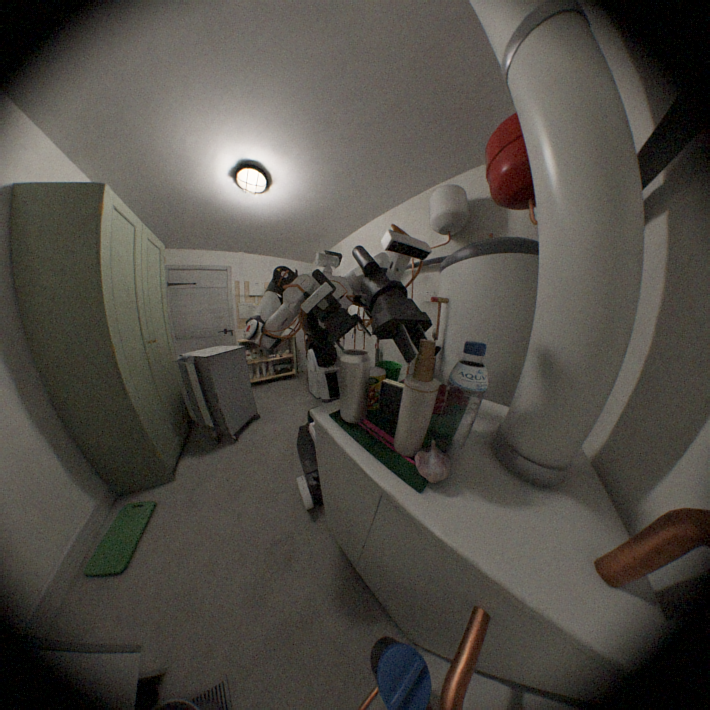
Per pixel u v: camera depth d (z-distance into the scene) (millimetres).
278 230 1493
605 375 62
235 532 458
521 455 138
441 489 154
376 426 302
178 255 1362
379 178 799
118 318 416
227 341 2095
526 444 136
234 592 226
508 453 158
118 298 407
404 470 192
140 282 564
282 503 669
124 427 426
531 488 110
